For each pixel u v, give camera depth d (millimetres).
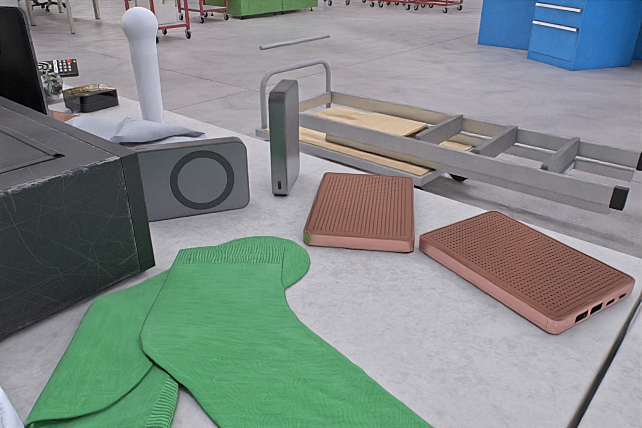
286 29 6609
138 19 629
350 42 5779
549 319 335
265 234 452
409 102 3633
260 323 342
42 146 363
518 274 377
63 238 335
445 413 281
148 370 297
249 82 4126
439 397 291
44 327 343
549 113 3414
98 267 360
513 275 376
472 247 411
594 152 2026
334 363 311
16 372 307
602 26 4447
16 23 520
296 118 529
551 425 275
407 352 323
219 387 294
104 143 372
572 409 284
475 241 419
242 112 3404
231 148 466
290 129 504
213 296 366
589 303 347
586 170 2038
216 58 4962
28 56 534
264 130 2492
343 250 429
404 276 396
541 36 4805
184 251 422
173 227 463
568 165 2017
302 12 8192
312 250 429
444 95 3802
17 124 409
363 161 2152
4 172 324
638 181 2447
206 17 7590
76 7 8666
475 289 382
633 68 4647
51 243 330
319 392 291
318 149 2291
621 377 305
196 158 460
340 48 5453
